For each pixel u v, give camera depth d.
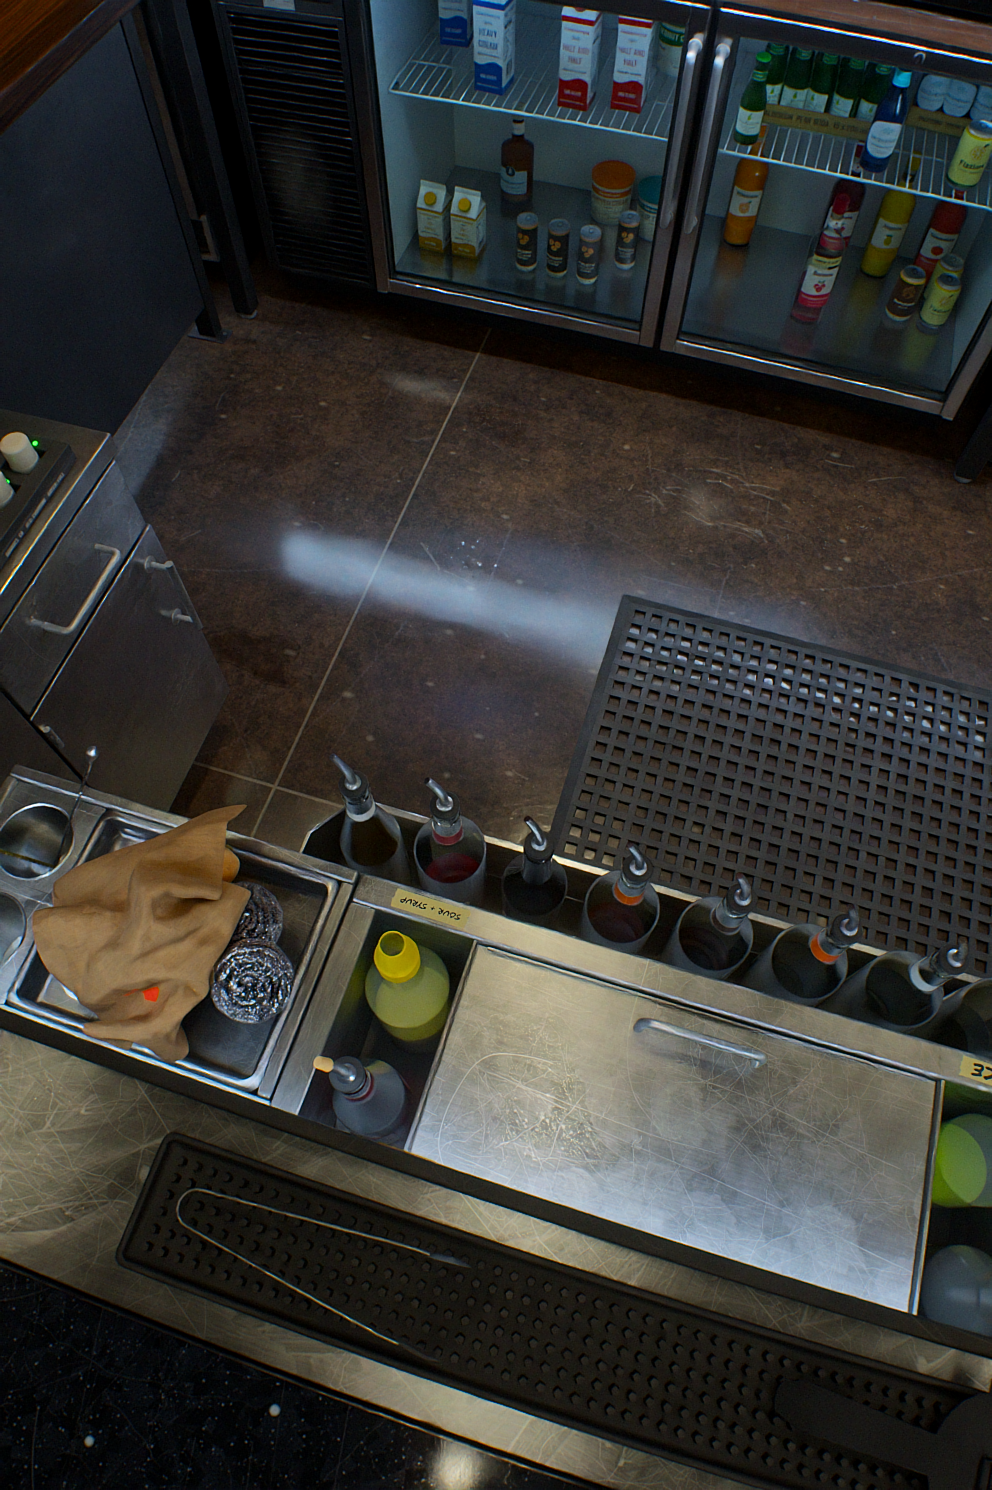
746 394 2.384
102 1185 0.582
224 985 0.882
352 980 0.953
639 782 1.872
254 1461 0.505
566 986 0.947
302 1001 0.929
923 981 0.921
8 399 1.786
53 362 1.879
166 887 0.860
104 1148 0.592
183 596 1.483
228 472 2.246
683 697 1.961
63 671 1.296
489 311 2.303
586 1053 0.917
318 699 1.962
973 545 2.169
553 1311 0.550
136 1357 0.527
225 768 1.887
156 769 1.640
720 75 1.639
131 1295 0.554
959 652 2.032
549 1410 0.523
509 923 0.967
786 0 1.532
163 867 0.902
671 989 0.938
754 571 2.125
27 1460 0.501
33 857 1.089
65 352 1.905
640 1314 0.550
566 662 2.009
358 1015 1.030
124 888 0.926
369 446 2.287
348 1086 0.777
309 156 2.176
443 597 2.082
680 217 1.993
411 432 2.309
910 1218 0.850
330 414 2.336
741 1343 0.543
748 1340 0.543
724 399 2.374
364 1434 0.512
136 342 2.128
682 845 1.812
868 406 2.340
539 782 1.880
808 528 2.184
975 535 2.183
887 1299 0.819
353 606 2.069
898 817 1.852
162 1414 0.514
